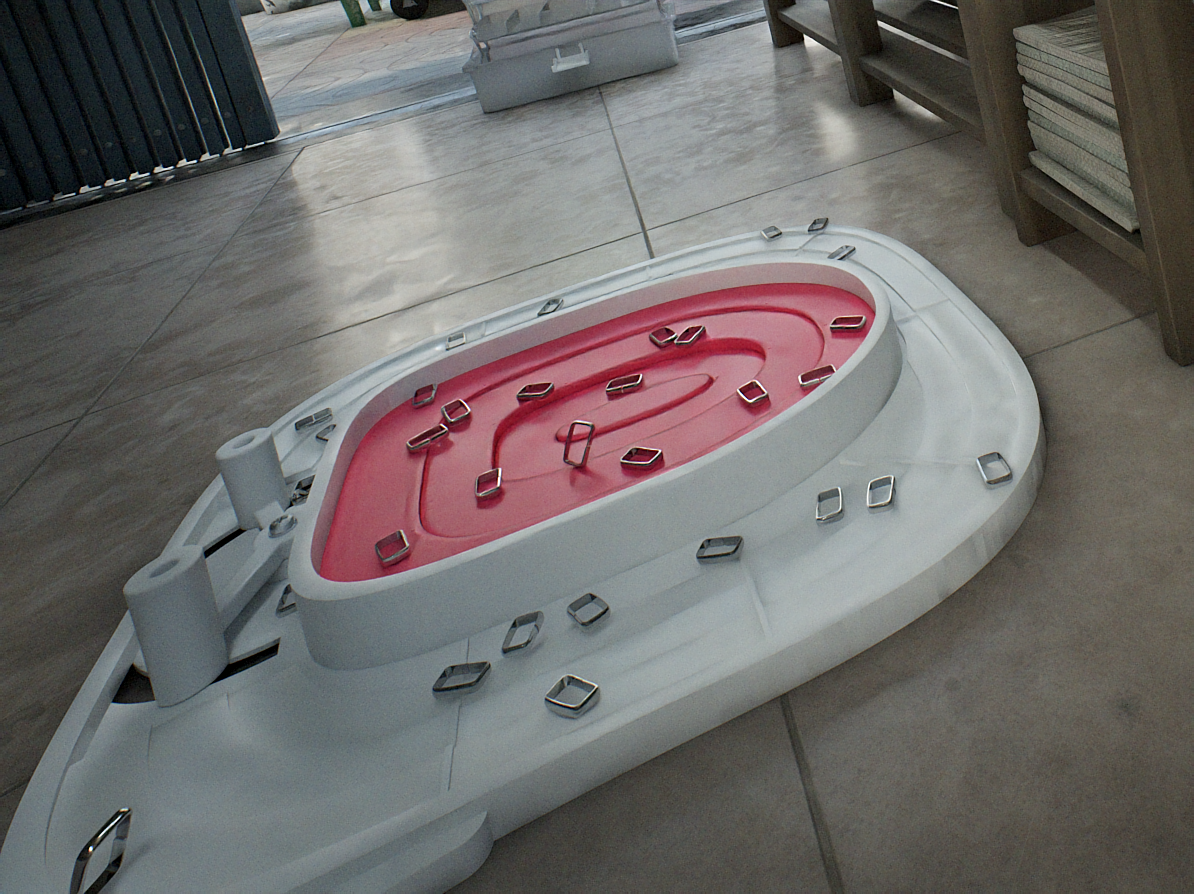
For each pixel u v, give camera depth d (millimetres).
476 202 1327
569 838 460
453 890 456
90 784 549
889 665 499
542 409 750
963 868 410
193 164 1910
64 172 1852
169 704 589
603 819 463
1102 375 677
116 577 730
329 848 467
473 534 620
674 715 484
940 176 1059
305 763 518
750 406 676
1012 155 854
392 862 460
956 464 599
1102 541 543
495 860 461
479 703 520
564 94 1812
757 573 559
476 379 798
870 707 481
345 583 576
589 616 563
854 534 566
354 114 2048
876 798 441
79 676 650
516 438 721
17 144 1832
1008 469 572
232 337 1081
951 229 933
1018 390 646
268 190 1625
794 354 728
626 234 1100
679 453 648
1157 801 417
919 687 484
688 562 584
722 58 1810
